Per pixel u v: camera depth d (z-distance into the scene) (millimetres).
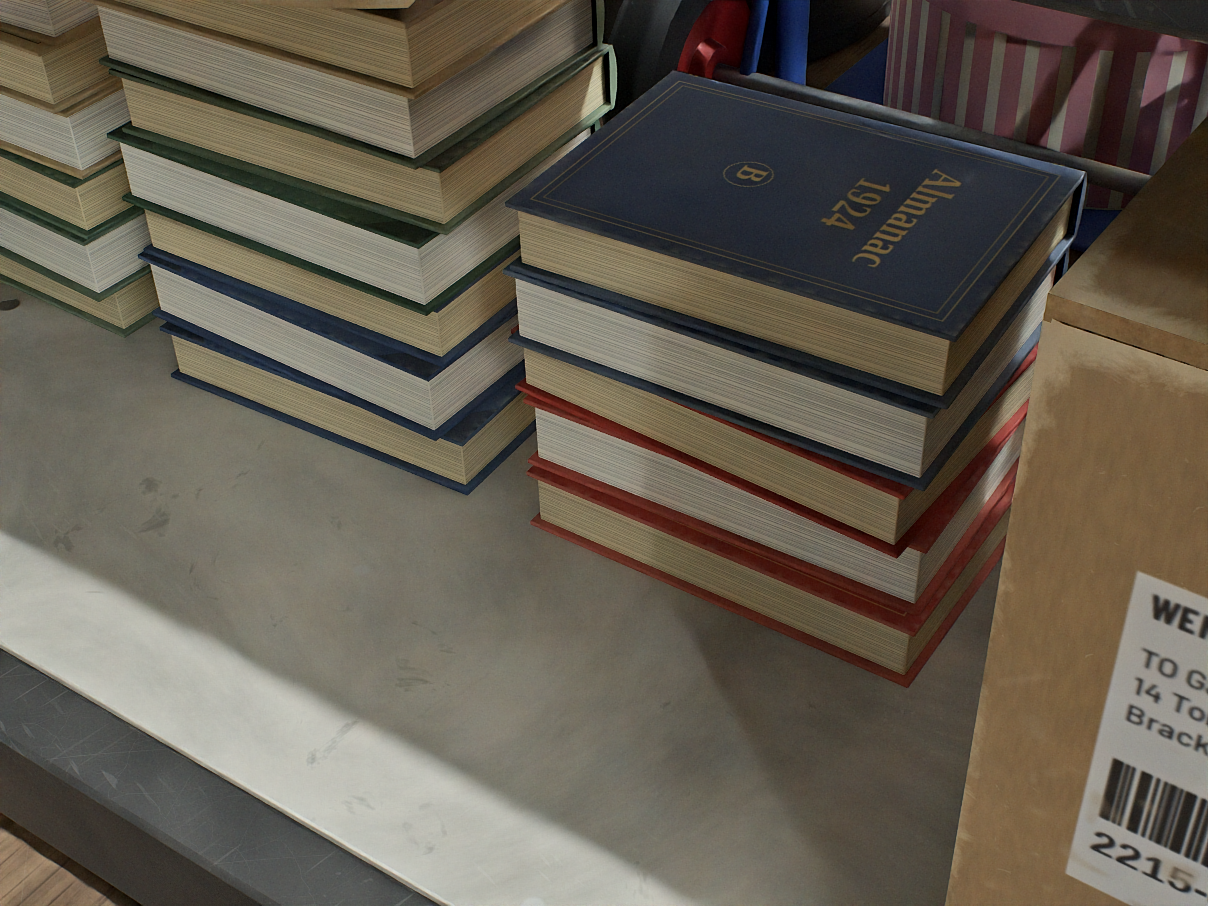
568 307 752
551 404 802
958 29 1228
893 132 771
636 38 1165
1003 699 481
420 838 697
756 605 789
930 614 743
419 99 748
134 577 830
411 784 720
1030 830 505
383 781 722
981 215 711
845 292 668
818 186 735
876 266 682
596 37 851
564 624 794
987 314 685
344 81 759
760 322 696
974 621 786
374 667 775
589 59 842
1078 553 434
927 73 1277
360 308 847
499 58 788
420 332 830
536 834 697
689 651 777
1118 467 412
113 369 971
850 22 1483
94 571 834
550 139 840
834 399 692
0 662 785
